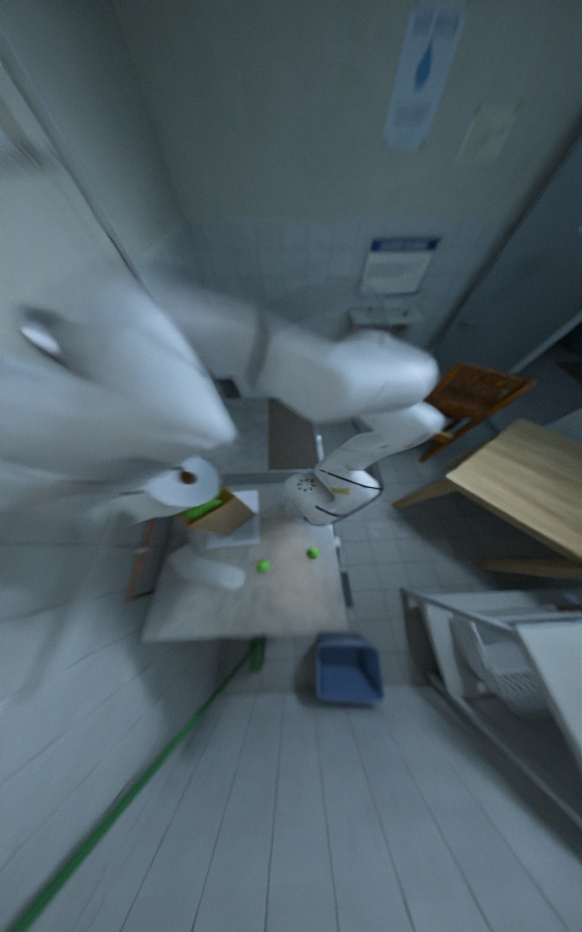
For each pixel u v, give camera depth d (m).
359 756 0.791
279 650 1.260
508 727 0.883
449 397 1.374
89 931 0.446
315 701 1.084
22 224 0.418
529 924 0.431
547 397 2.528
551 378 2.735
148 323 0.130
